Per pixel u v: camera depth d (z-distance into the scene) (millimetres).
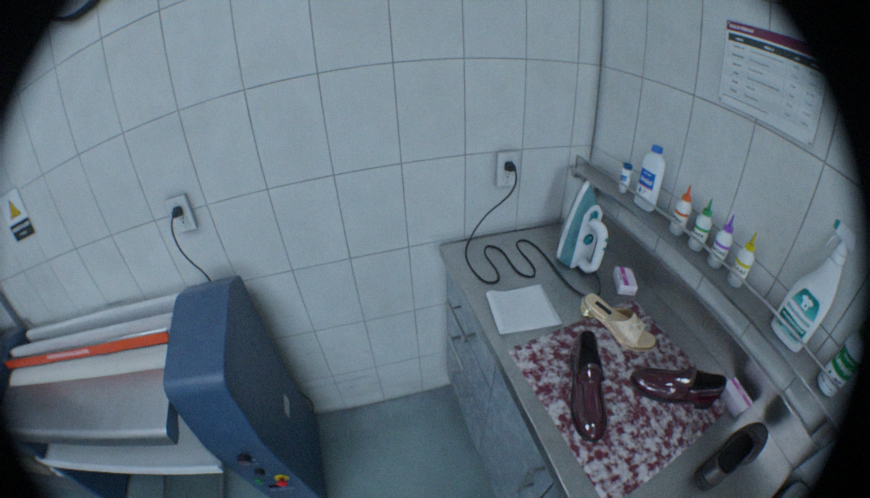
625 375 732
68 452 744
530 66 909
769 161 477
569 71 940
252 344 976
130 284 961
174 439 661
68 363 729
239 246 1021
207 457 863
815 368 375
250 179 909
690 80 628
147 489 1198
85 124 617
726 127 572
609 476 548
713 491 452
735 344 641
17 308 794
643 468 543
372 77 836
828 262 331
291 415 1183
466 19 788
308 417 1430
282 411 1091
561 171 1167
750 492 412
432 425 1599
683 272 835
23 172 574
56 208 702
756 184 531
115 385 707
